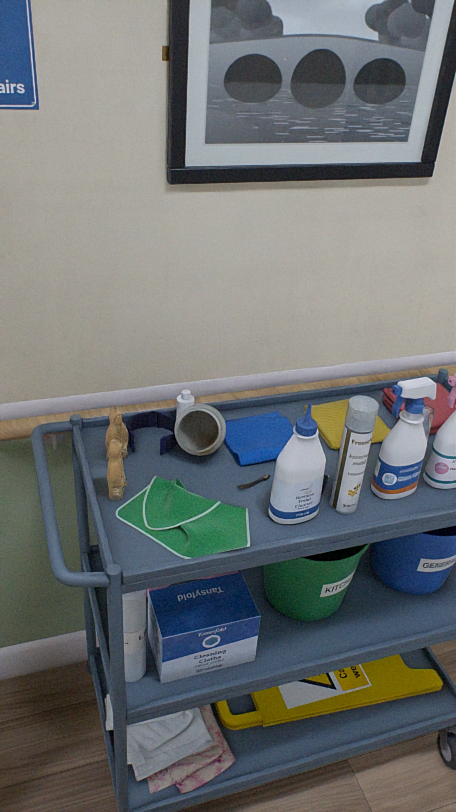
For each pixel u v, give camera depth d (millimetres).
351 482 1237
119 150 1293
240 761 1640
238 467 1374
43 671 1996
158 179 1346
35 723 1863
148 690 1360
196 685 1376
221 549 1176
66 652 1988
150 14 1187
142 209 1368
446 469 1330
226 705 1733
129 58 1213
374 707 1781
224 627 1339
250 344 1627
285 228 1491
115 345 1514
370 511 1290
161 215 1387
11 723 1859
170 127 1280
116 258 1406
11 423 1446
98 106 1240
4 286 1364
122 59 1211
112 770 1582
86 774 1758
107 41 1188
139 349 1539
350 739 1704
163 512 1247
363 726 1735
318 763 1652
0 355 1440
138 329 1510
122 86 1234
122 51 1204
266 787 1760
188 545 1175
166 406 1543
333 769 1811
